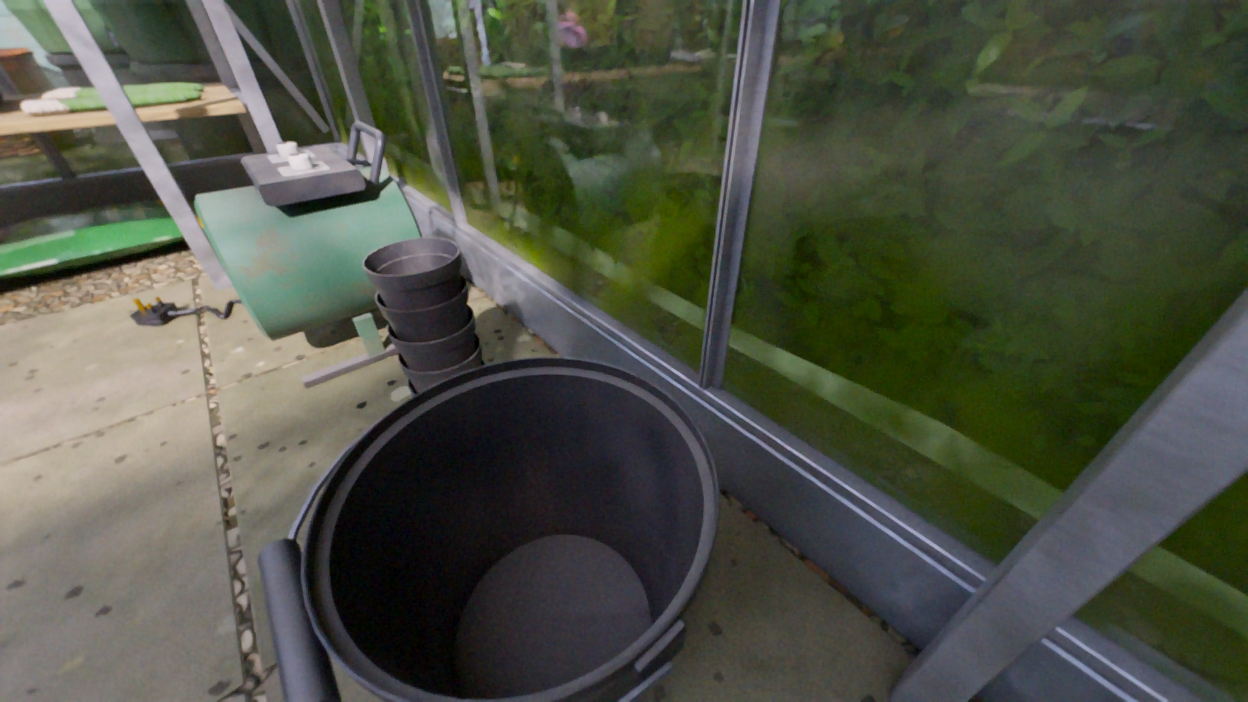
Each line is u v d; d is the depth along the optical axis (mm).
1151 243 384
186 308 821
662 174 770
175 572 427
